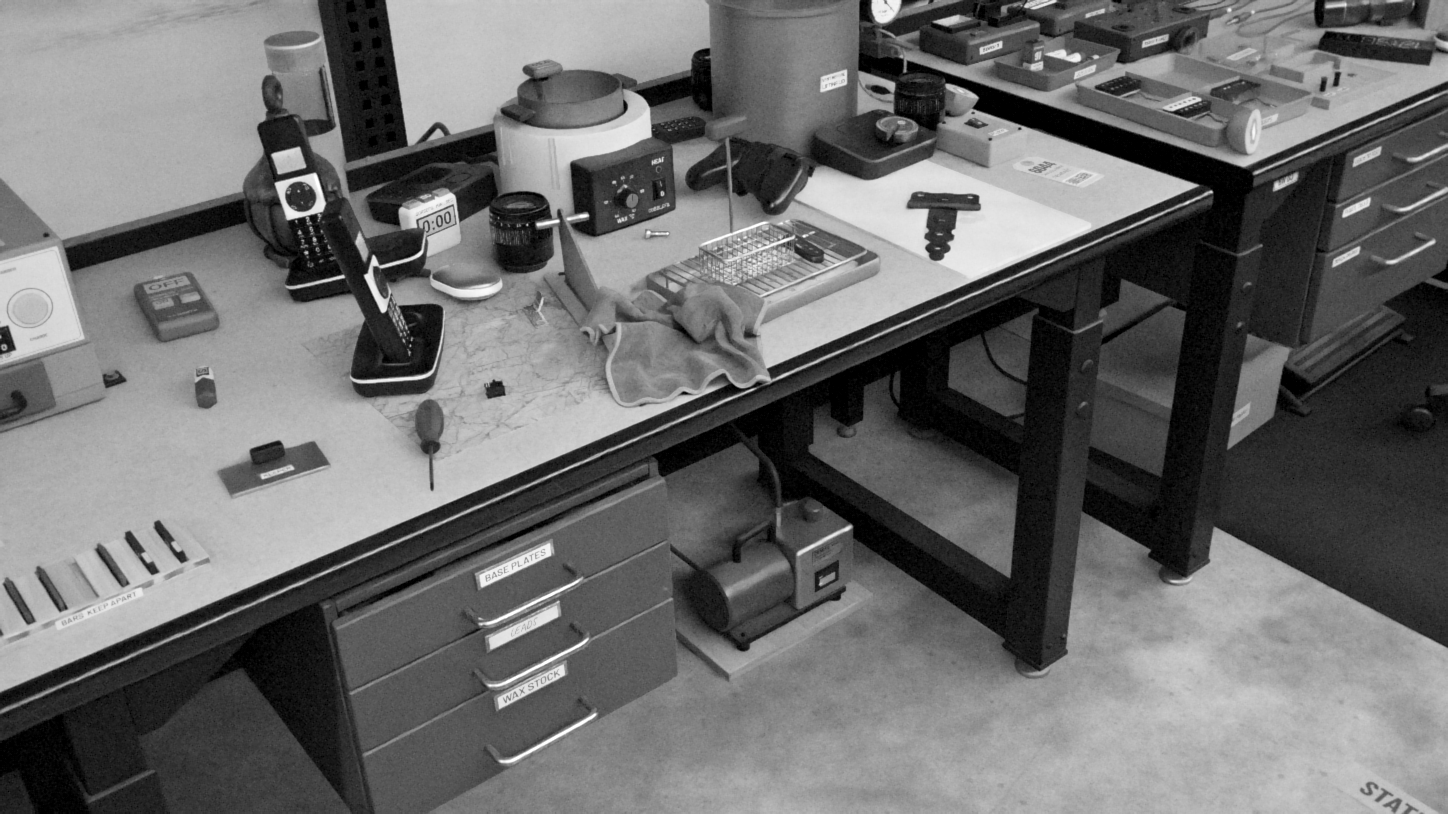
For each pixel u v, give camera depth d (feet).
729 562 7.278
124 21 5.881
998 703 7.052
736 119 5.006
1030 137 6.523
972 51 7.376
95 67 5.880
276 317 5.217
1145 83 6.934
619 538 4.693
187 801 6.669
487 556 4.391
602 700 4.950
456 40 6.835
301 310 5.259
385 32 6.110
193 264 5.628
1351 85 6.826
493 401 4.651
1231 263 6.756
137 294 5.267
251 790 6.714
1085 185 6.019
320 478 4.301
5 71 5.681
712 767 6.743
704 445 8.961
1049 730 6.884
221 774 6.809
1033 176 6.130
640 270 5.461
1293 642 7.372
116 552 3.933
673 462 8.848
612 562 4.717
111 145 6.038
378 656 4.256
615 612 4.819
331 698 4.408
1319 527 8.185
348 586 3.989
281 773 6.801
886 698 7.105
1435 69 7.127
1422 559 7.909
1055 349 6.239
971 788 6.583
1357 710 6.942
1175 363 8.843
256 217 5.470
